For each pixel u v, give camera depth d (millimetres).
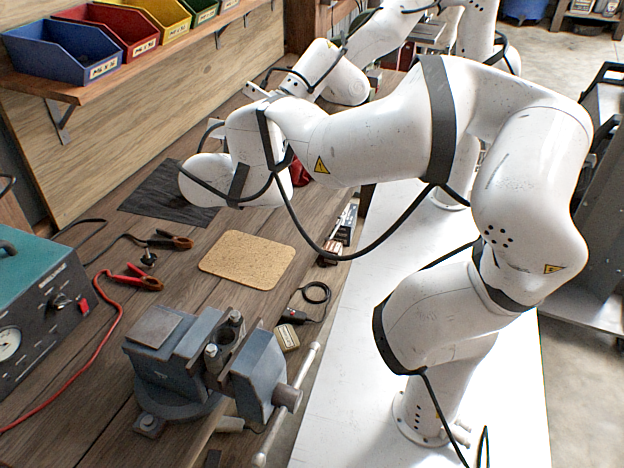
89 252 1092
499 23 5315
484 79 460
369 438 817
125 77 938
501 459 793
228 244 1114
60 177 1098
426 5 970
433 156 426
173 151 1434
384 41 985
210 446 1450
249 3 1305
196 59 1464
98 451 747
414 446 807
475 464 786
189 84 1465
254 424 1506
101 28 928
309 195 1274
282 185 603
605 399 1808
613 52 4671
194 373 687
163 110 1381
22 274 811
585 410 1773
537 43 4833
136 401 812
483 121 488
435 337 527
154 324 769
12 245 838
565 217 385
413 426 810
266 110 557
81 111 1104
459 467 782
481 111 479
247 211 1217
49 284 828
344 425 834
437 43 3179
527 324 1011
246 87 895
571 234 386
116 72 930
